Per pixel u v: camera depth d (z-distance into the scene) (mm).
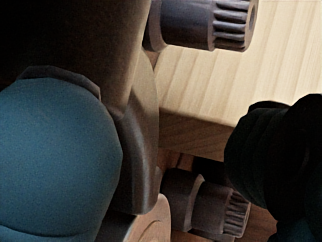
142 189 185
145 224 216
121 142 156
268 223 543
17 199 56
